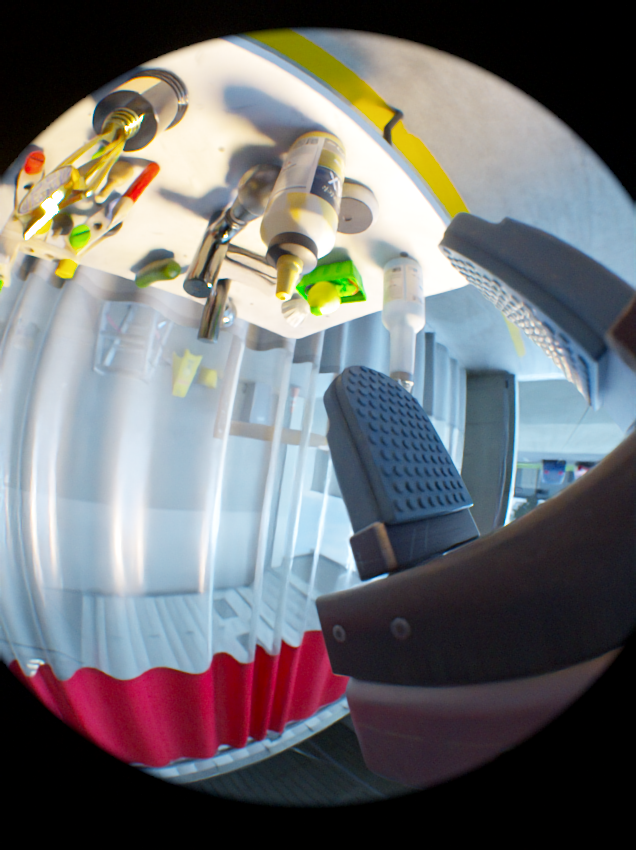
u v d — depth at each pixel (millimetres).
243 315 657
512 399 2311
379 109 442
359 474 57
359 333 1304
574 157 284
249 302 586
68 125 90
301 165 160
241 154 206
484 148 461
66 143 115
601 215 417
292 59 280
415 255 353
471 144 468
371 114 468
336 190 172
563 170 364
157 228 330
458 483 68
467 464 2605
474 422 2627
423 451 69
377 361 1354
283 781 1257
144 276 418
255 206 232
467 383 2760
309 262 178
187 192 262
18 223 139
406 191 237
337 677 1216
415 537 50
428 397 1764
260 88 119
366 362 1294
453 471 70
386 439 62
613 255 542
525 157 411
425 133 491
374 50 222
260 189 213
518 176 504
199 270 272
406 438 69
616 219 375
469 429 2660
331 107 141
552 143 293
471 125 393
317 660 1088
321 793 1054
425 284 420
